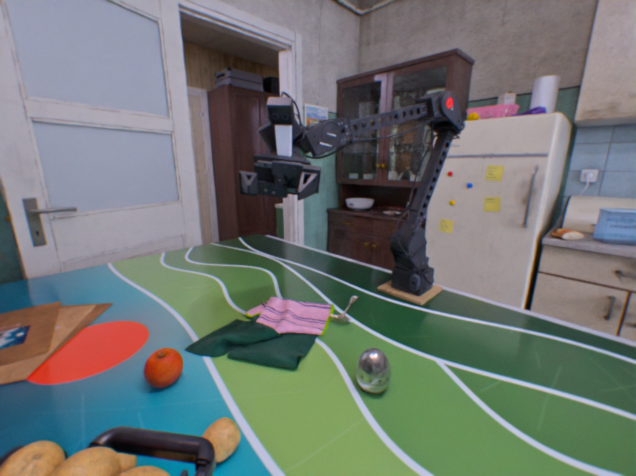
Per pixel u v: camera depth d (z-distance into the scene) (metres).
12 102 1.008
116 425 0.442
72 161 1.188
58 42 1.107
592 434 0.428
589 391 0.509
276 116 0.498
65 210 1.122
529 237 1.412
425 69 1.910
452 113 0.786
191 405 0.479
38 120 1.074
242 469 0.379
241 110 3.479
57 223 1.156
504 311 0.784
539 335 0.674
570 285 1.364
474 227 1.582
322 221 2.614
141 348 0.626
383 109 2.170
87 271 1.072
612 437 0.423
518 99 1.828
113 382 0.529
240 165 3.598
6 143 1.008
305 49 2.158
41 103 1.073
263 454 0.398
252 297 0.865
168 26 1.442
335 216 2.564
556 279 1.397
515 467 0.381
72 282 0.972
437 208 1.708
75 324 0.713
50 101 1.096
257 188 0.539
